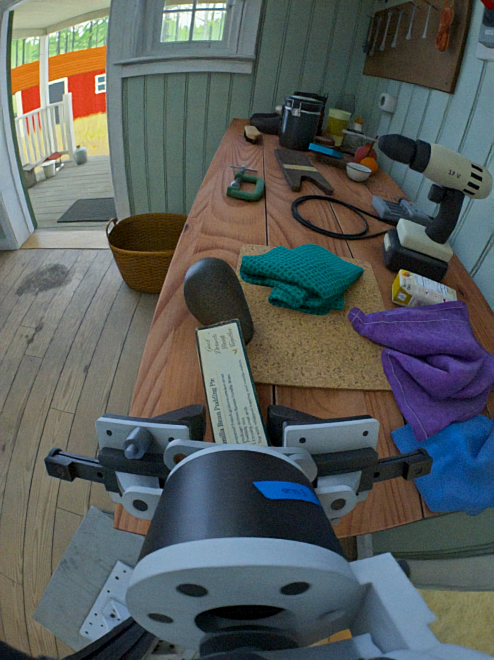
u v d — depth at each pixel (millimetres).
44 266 1555
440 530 436
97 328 1304
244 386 183
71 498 729
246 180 616
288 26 882
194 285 292
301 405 274
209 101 1160
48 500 687
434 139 611
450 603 500
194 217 490
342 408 276
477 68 371
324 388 289
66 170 2764
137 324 1362
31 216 1746
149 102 1124
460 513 400
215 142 1323
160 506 63
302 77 1084
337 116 921
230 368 192
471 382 282
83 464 93
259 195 553
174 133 1267
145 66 968
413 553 488
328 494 87
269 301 354
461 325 328
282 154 766
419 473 104
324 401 280
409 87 681
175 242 1672
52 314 1308
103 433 104
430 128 619
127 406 1061
